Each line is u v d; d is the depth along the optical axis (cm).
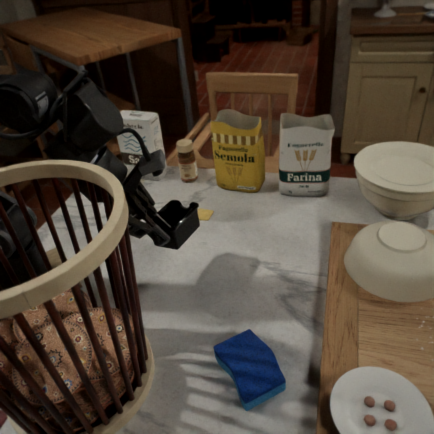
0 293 34.8
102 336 54.2
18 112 52.6
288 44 494.7
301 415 54.7
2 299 34.3
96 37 182.6
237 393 57.9
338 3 248.7
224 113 94.9
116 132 54.6
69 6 278.2
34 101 52.7
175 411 56.6
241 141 89.6
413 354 57.8
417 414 50.0
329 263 73.4
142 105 312.1
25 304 35.5
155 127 98.3
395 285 64.6
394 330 61.2
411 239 67.0
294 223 87.0
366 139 253.2
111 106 56.0
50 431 51.0
